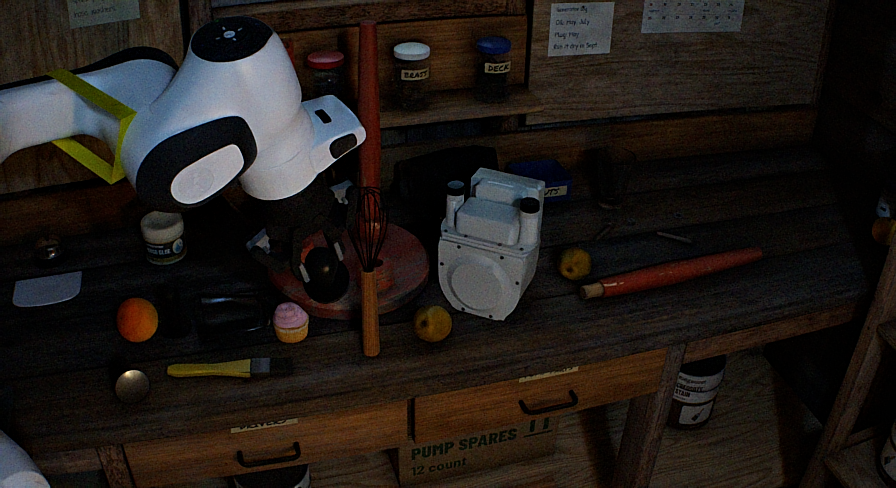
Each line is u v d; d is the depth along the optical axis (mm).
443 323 1389
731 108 2148
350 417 1374
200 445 1312
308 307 1453
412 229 1720
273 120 725
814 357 2291
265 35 690
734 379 2353
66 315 1437
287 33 1597
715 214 1814
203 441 1309
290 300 1470
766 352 2533
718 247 1701
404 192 1743
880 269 1649
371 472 2035
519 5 1723
